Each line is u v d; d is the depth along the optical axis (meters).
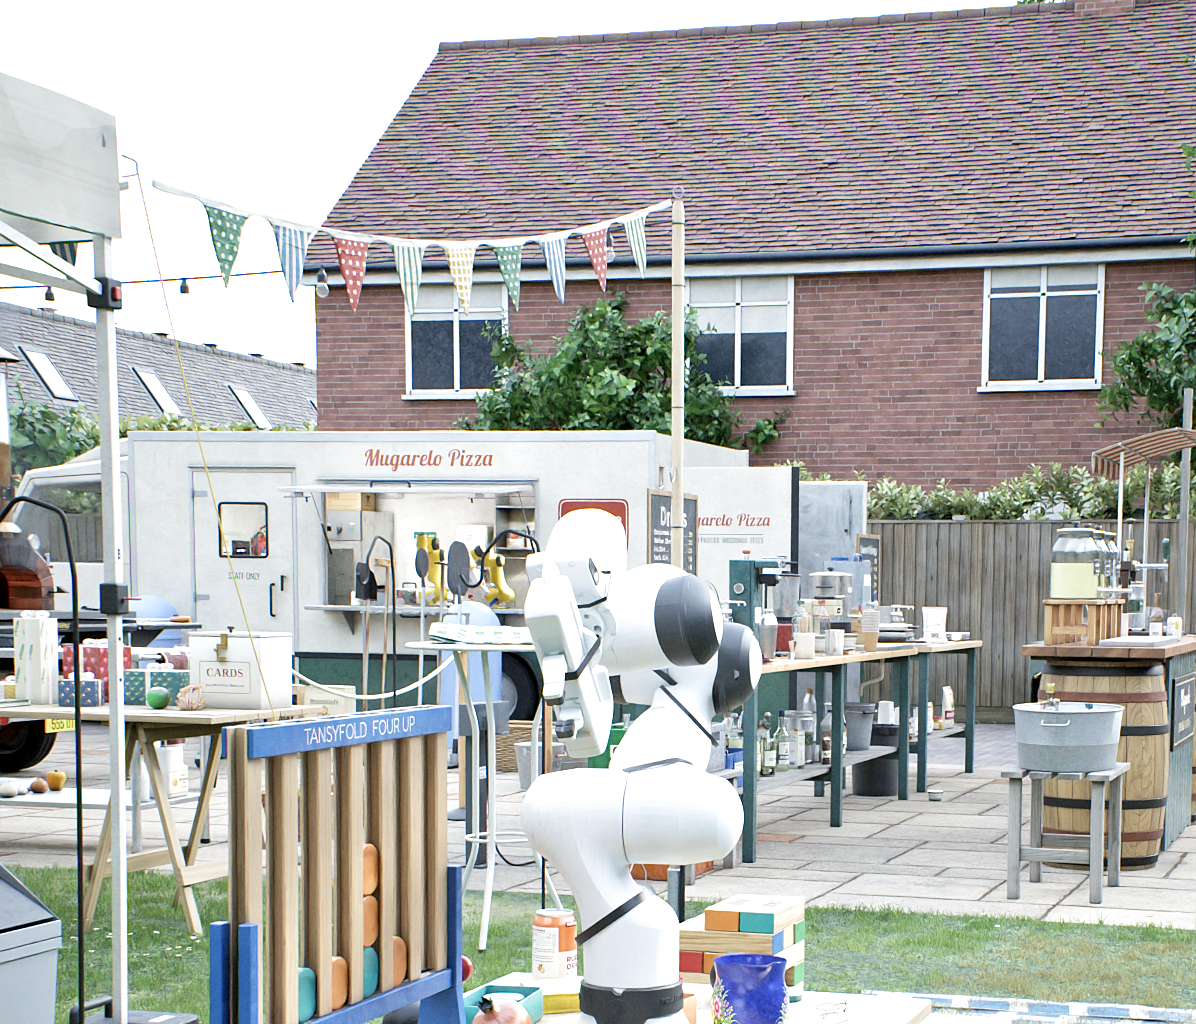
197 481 16.429
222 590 16.445
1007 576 18.424
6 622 11.412
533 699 15.840
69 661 7.599
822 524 17.254
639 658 2.275
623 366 22.906
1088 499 19.209
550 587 2.073
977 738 16.767
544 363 22.497
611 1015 2.401
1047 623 8.950
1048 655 8.886
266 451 16.246
